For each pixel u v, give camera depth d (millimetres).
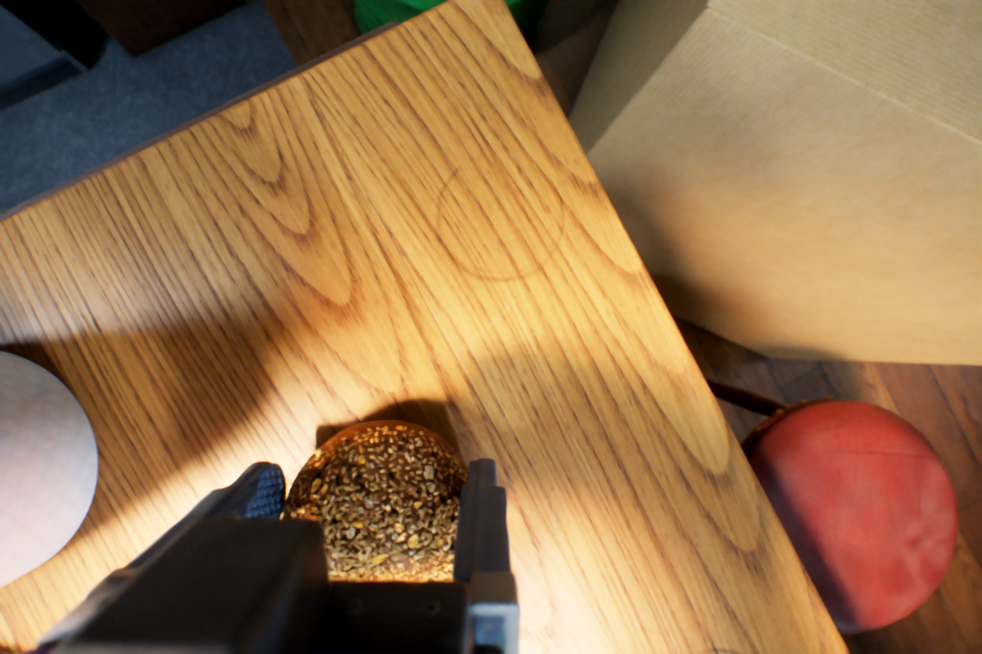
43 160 1238
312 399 227
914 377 1390
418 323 231
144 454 222
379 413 229
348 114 229
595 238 237
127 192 223
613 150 661
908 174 481
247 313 226
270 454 226
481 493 152
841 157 497
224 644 64
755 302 990
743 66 438
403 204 231
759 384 1359
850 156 490
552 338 235
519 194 234
